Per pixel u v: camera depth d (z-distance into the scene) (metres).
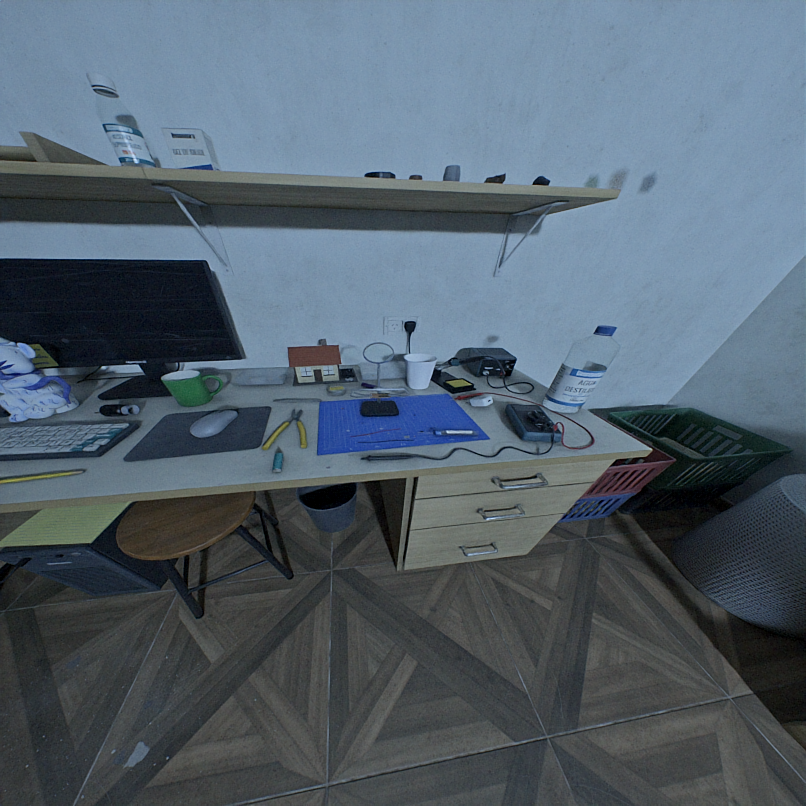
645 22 0.533
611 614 0.829
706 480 1.033
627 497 1.042
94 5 0.448
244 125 0.557
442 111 0.580
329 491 1.153
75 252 0.661
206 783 0.555
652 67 0.575
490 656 0.738
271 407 0.675
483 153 0.633
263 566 0.953
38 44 0.466
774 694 0.676
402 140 0.602
